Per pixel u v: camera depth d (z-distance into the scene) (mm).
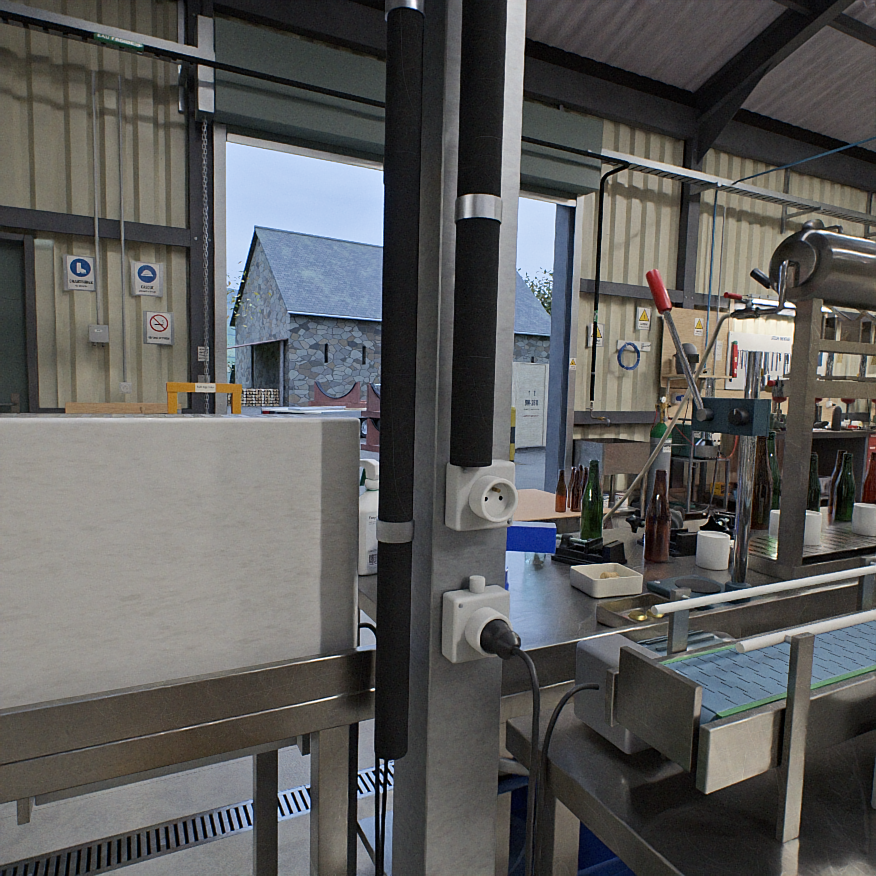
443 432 701
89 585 646
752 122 6757
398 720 704
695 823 616
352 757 1518
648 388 6543
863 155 7663
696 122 6311
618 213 6125
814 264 1305
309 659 731
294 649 750
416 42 642
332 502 755
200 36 4012
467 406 642
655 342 6496
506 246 715
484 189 622
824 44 5950
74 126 4069
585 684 735
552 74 5512
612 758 721
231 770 2055
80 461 632
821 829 612
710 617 1033
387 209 658
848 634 770
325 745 780
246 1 4353
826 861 570
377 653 704
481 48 609
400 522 683
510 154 706
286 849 1714
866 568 833
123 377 4198
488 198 621
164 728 663
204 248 4376
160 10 4260
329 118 4385
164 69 4299
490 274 633
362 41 4738
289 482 729
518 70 701
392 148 649
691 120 6285
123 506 653
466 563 730
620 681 642
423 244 715
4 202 3941
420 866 753
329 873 798
